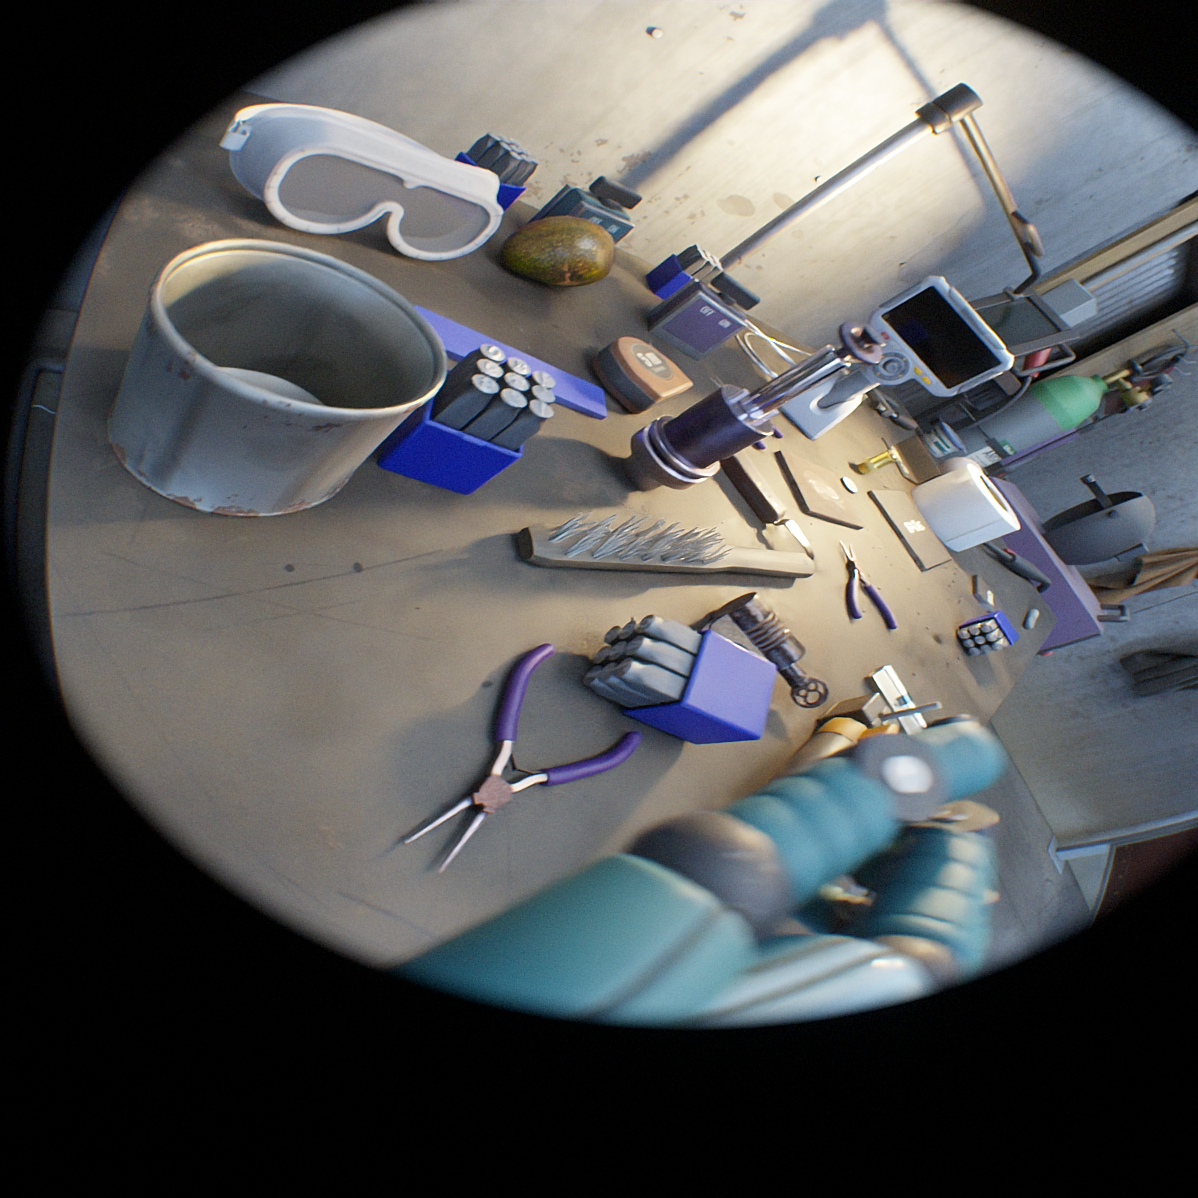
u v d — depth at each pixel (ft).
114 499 0.599
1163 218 3.829
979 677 2.202
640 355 1.557
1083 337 6.797
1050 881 7.417
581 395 1.413
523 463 1.148
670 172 2.342
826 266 3.344
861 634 1.715
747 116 2.157
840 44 1.904
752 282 3.288
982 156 2.233
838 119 2.288
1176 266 5.564
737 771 1.030
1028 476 9.276
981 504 2.875
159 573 0.595
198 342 0.707
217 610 0.619
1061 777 8.518
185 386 0.514
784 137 2.316
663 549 1.107
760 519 1.718
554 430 1.285
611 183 1.659
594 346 1.663
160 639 0.557
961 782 0.246
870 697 1.296
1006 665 2.543
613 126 2.036
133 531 0.598
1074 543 5.082
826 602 1.684
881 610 1.912
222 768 0.524
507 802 0.716
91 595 0.528
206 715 0.546
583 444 1.329
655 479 1.288
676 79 1.905
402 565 0.830
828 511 2.072
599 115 1.970
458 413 0.834
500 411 0.836
